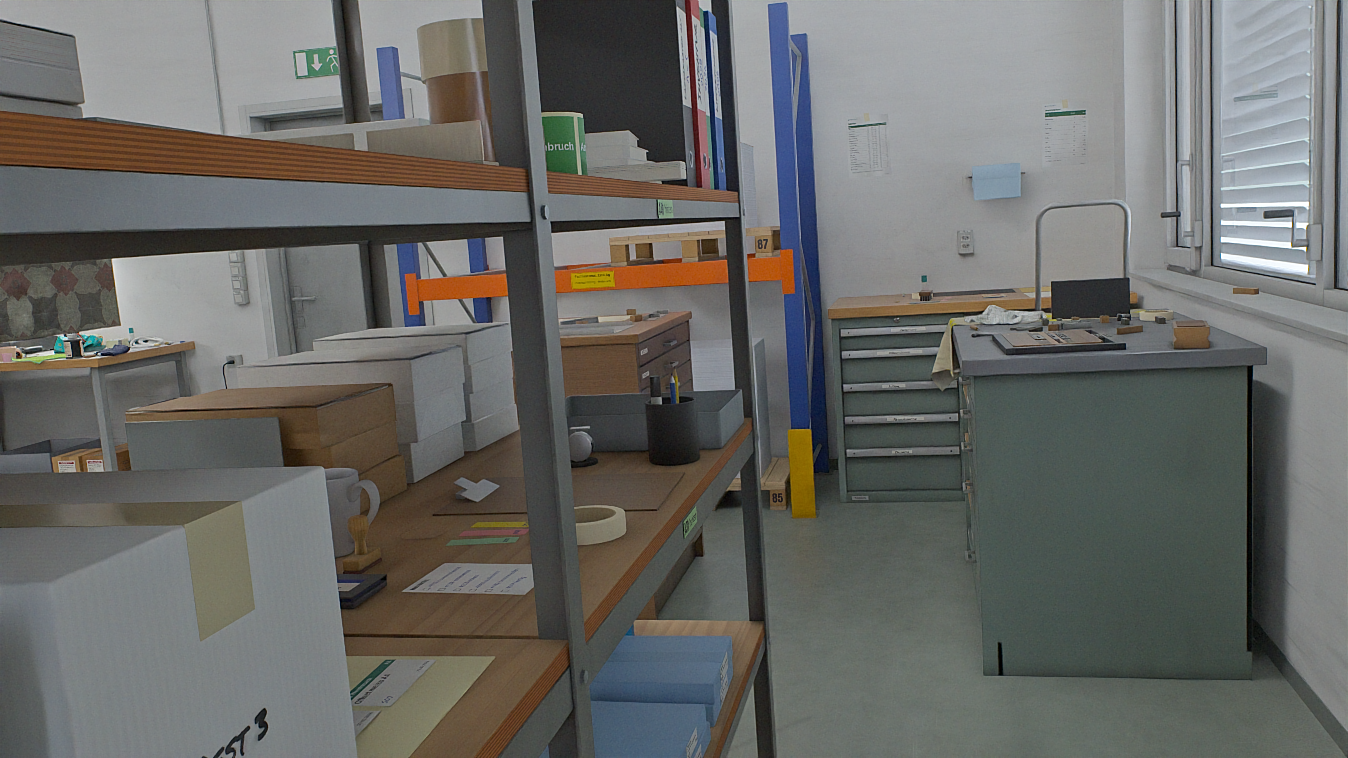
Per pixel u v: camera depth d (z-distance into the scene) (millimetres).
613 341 3568
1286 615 2986
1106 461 2999
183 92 6325
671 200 1552
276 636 628
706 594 4021
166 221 515
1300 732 2702
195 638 559
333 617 688
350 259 6447
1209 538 2973
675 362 3996
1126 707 2899
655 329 3780
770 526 4863
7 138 429
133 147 497
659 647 1979
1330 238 3088
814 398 5743
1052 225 5460
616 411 2220
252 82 6228
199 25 6243
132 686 514
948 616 3637
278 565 633
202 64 6275
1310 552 2777
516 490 1705
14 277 1440
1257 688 2956
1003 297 4982
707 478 1745
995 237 5525
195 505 596
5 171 425
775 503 5128
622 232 5915
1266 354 2848
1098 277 5452
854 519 4882
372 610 1193
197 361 6566
